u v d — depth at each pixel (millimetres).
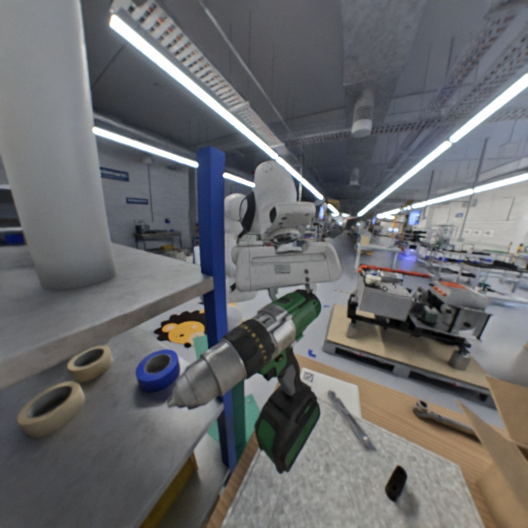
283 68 2742
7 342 123
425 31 1940
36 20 157
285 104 3732
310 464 329
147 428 346
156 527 380
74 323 156
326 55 2440
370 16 1428
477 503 264
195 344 786
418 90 2920
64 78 186
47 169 190
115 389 424
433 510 258
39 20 158
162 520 397
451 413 425
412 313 1640
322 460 336
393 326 1623
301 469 321
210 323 362
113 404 386
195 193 6601
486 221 8021
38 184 189
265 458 338
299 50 2391
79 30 197
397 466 306
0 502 218
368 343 1682
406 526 243
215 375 131
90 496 238
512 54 1208
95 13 1861
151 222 5577
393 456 339
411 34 1539
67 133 199
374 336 1793
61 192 204
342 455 344
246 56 2532
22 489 234
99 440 313
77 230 226
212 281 326
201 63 1578
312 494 284
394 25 1479
